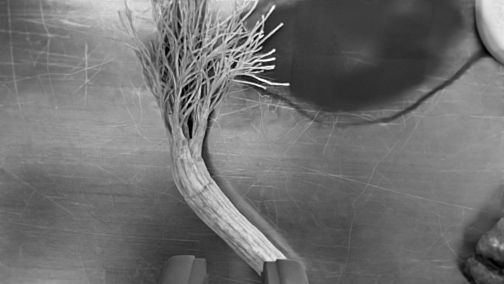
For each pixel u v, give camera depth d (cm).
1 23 20.8
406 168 21.6
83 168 22.7
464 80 20.2
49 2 20.3
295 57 20.3
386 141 21.2
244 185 22.4
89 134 22.1
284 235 23.1
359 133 21.2
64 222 23.7
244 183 22.4
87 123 22.0
